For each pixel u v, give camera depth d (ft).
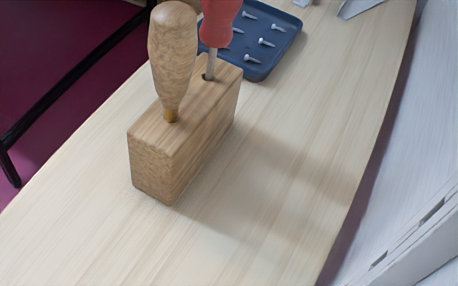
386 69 1.407
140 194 1.116
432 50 1.130
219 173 1.151
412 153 0.890
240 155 1.182
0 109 4.917
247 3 1.513
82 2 6.036
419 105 1.035
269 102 1.284
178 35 0.676
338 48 1.445
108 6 5.961
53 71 5.228
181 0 5.142
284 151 1.193
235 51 1.385
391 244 0.553
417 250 0.445
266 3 1.567
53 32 5.652
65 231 1.062
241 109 1.265
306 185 1.139
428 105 0.912
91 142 1.196
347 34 1.498
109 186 1.126
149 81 1.316
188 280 1.007
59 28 5.697
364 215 1.158
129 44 5.482
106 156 1.173
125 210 1.093
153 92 1.292
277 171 1.159
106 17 5.810
